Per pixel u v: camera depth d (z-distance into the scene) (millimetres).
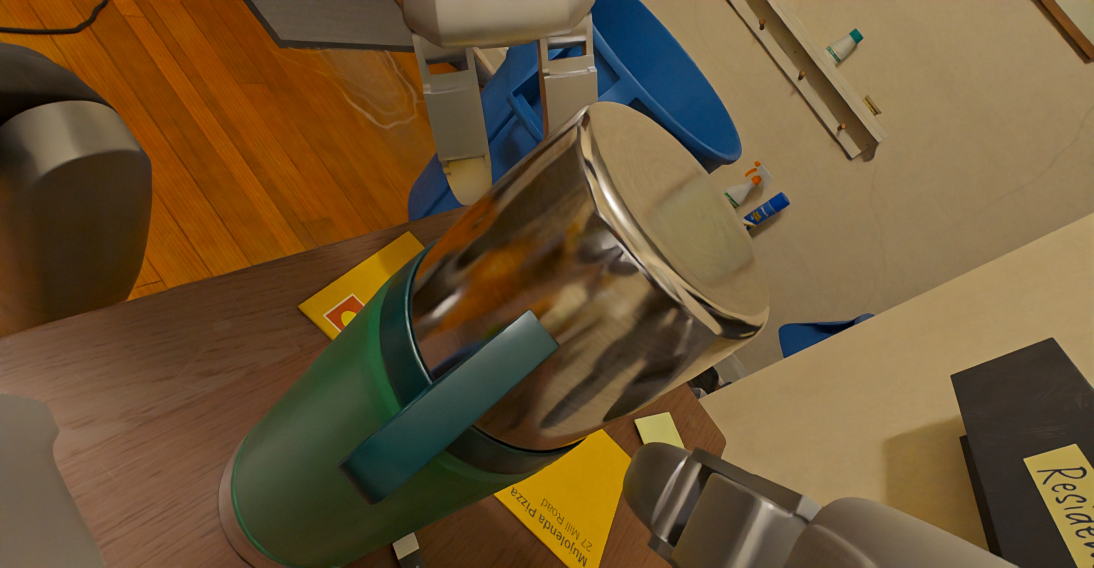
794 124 1856
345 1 1883
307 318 287
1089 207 1541
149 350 230
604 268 95
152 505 204
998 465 269
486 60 2361
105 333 223
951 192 1692
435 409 95
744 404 700
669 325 97
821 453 476
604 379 107
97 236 390
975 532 301
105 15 1216
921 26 1607
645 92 1013
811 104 1796
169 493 209
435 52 235
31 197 340
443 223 402
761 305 114
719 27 1882
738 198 1911
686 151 137
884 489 381
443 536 274
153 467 210
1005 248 1667
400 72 1891
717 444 497
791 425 561
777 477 488
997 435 288
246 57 1437
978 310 523
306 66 1579
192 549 205
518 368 101
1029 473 253
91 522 190
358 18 1882
